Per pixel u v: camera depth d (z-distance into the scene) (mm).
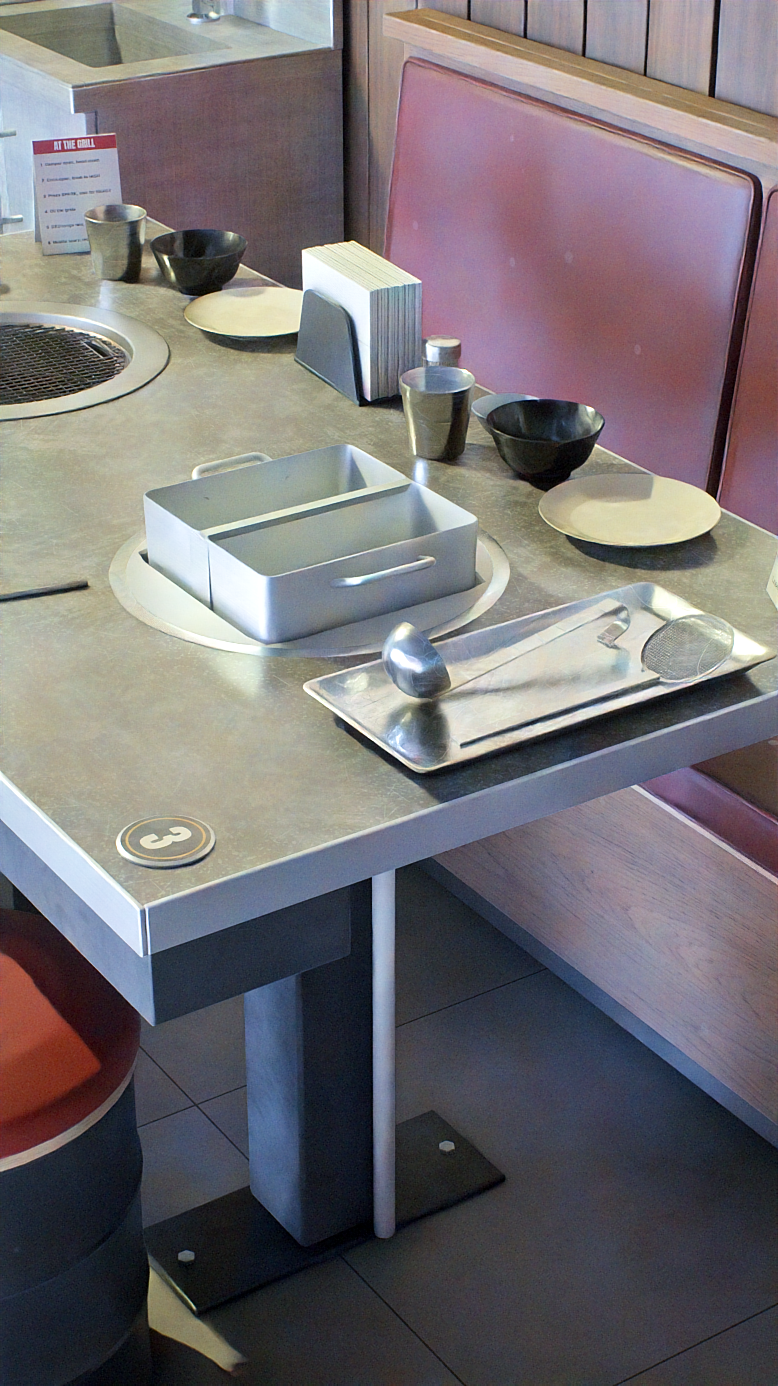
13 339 2763
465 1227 2513
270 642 2063
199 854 1747
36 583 2163
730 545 2237
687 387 2918
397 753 1842
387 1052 2373
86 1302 2113
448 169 3251
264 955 1798
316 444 2458
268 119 3497
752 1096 2590
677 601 2085
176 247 2916
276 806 1815
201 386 2606
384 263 2578
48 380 2833
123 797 1826
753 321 2809
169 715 1942
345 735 1913
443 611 2111
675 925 2629
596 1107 2692
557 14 3090
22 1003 2089
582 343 3066
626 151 2947
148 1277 2243
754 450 2835
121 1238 2142
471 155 3207
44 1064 2021
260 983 1807
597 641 2049
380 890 2286
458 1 3259
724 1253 2477
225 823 1792
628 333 2991
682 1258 2470
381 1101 2400
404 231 3360
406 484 2211
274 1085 2417
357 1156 2452
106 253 2906
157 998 1755
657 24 2928
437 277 3306
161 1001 1759
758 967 2521
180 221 3481
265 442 2463
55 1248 2059
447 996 2882
